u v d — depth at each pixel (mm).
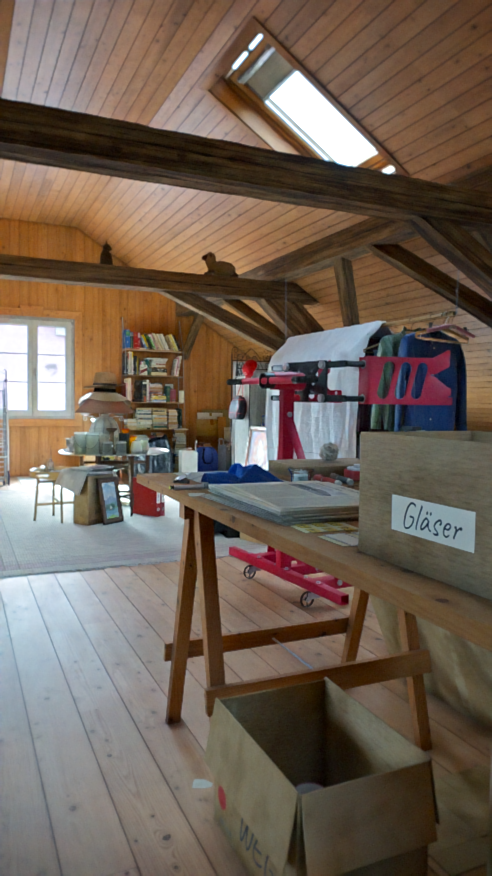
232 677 2302
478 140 3503
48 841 1437
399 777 1230
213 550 1691
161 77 4376
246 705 1537
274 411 5683
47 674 2305
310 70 3692
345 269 5266
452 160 3738
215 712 1492
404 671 1835
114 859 1383
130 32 3845
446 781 1683
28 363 8081
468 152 3618
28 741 1854
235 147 2888
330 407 4901
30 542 4378
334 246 5112
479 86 3193
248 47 3962
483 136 3461
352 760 1514
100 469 5133
